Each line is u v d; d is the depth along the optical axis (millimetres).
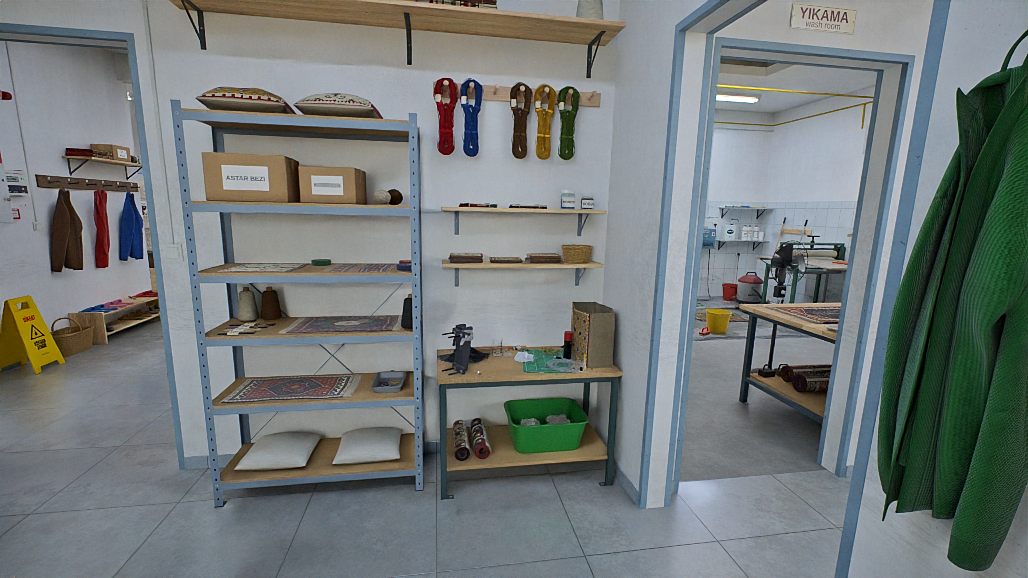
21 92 3906
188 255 1901
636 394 2199
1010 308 638
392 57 2220
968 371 701
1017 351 638
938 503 766
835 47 2016
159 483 2284
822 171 6373
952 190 728
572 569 1796
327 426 2502
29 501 2126
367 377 2411
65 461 2457
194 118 1814
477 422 2499
